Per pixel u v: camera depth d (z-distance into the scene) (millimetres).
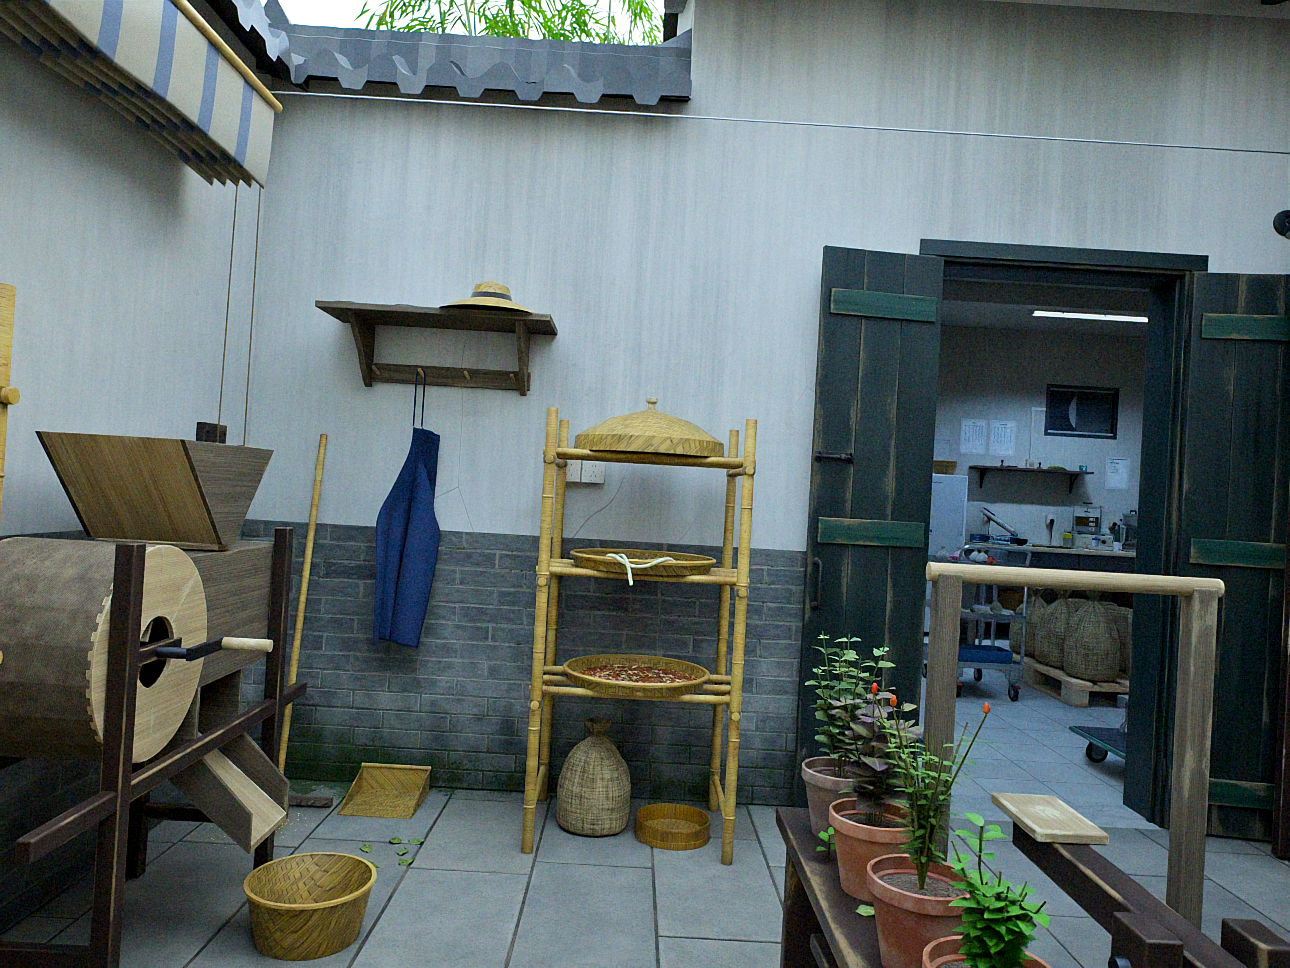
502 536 3341
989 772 3926
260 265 3347
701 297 3354
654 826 2886
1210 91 3374
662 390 3350
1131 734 3549
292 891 2305
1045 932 2450
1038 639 5996
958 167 3365
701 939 2303
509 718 3334
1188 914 1881
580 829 2925
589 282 3353
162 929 2196
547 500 2781
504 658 3336
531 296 3351
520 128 3358
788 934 2016
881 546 3265
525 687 3335
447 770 3330
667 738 3336
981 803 3486
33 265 2106
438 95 3357
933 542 7999
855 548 3251
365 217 3351
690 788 3334
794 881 2017
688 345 3352
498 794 3289
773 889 2621
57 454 1978
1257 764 3248
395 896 2440
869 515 3259
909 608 3280
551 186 3356
